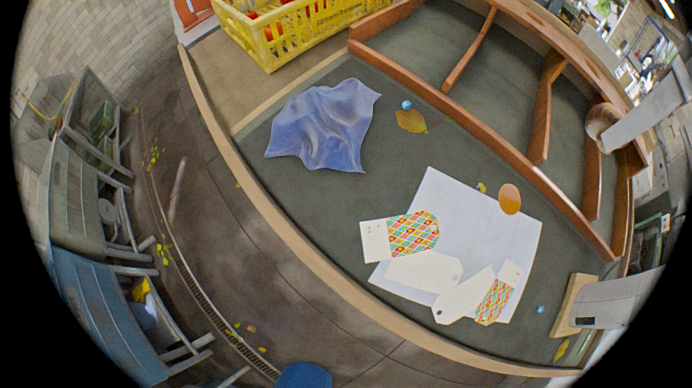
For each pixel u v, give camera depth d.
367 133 0.284
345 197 0.233
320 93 0.257
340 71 0.352
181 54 0.358
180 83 1.539
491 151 0.268
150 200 0.880
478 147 0.273
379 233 0.207
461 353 0.088
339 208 0.225
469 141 0.279
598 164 0.187
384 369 0.445
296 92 0.324
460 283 0.164
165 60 1.516
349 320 0.660
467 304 0.145
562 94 0.326
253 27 0.259
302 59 0.382
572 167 0.239
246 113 0.308
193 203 0.947
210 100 0.322
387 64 0.330
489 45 0.409
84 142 0.430
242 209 0.977
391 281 0.174
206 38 0.448
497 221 0.206
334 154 0.240
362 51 0.353
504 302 0.133
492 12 0.322
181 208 0.910
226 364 0.322
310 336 0.584
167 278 0.596
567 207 0.179
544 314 0.095
